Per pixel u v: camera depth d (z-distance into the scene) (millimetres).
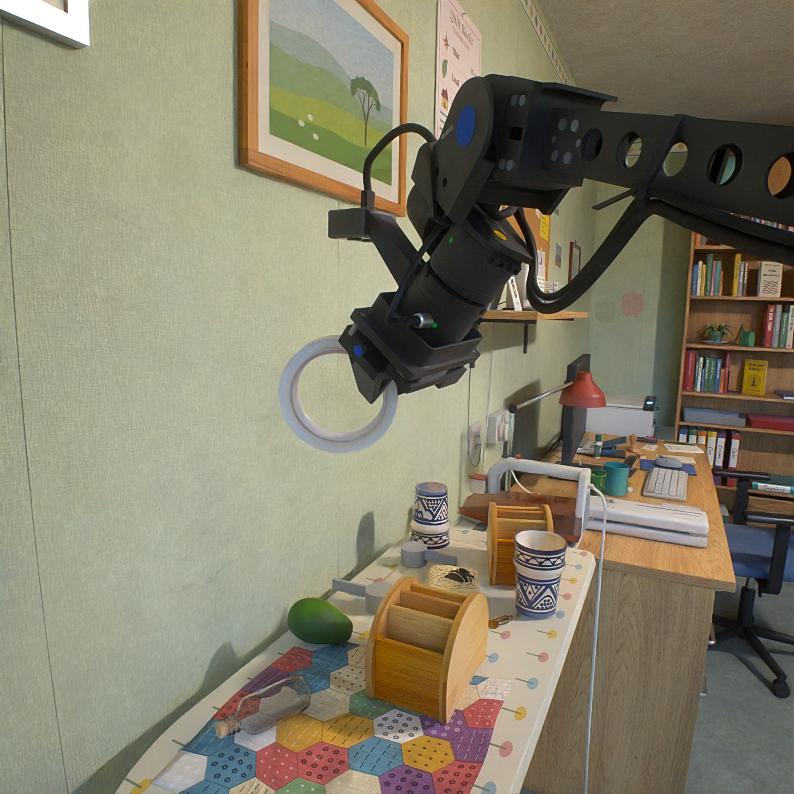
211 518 721
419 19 1131
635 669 1373
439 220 381
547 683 678
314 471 928
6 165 460
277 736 582
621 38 2209
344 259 956
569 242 2855
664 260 3525
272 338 802
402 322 393
